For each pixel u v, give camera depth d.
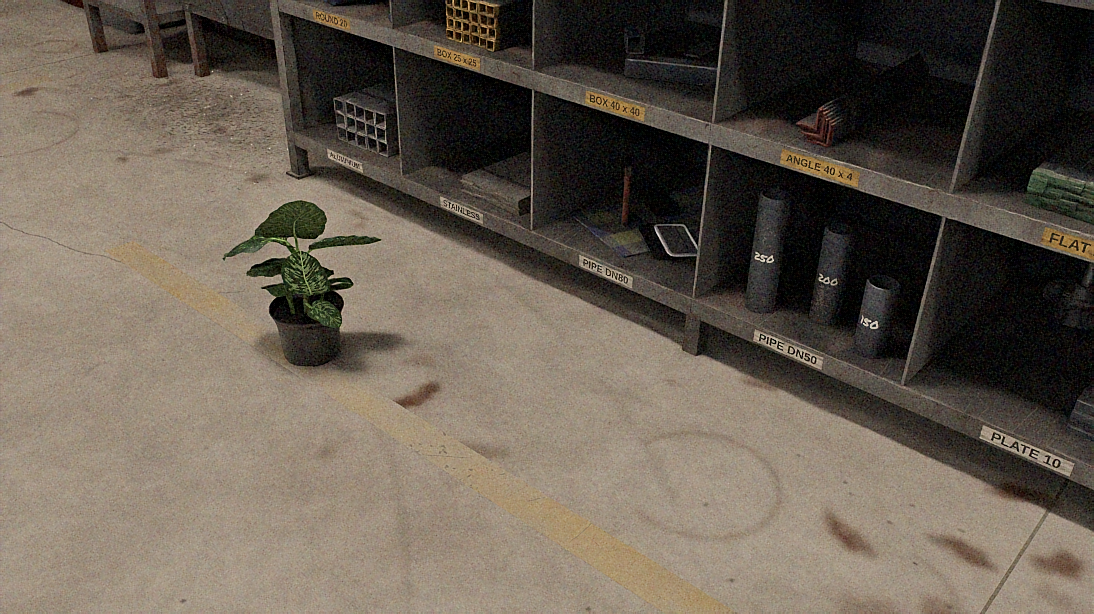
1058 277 1.993
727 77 1.800
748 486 1.736
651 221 2.319
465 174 2.438
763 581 1.545
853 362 1.830
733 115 1.863
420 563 1.563
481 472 1.754
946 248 1.659
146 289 2.284
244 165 2.918
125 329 2.135
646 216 2.342
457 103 2.582
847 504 1.701
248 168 2.899
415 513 1.661
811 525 1.655
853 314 1.979
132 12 3.532
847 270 1.883
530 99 2.800
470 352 2.084
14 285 2.288
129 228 2.550
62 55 3.802
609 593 1.517
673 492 1.719
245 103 3.378
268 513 1.654
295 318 1.995
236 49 3.914
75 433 1.826
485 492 1.709
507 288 2.321
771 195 1.900
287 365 2.029
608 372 2.031
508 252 2.477
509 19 2.183
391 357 2.062
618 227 2.288
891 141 1.763
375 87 2.752
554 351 2.094
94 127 3.158
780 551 1.601
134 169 2.876
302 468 1.754
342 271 2.376
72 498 1.676
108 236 2.509
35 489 1.693
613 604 1.499
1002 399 1.738
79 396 1.924
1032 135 1.803
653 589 1.526
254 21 3.192
